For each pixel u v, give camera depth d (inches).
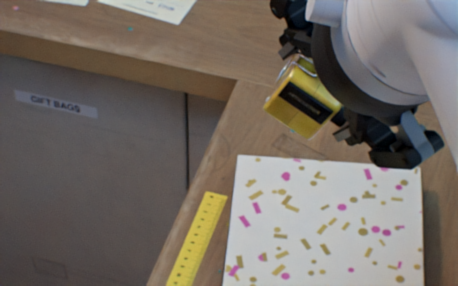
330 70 22.93
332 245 40.25
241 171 42.69
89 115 53.50
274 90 29.40
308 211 41.35
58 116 54.26
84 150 55.48
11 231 62.49
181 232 42.20
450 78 17.90
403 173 42.70
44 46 50.16
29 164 57.63
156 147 53.71
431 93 18.70
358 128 26.27
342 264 39.66
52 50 50.19
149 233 58.68
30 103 54.20
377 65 20.62
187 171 54.45
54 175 57.64
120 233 59.45
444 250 41.69
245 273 39.35
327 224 40.93
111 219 58.82
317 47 23.35
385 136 26.93
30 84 53.23
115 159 55.25
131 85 51.20
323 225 40.89
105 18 50.75
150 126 52.78
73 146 55.52
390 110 23.08
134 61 49.14
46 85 52.93
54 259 63.14
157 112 51.96
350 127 27.11
